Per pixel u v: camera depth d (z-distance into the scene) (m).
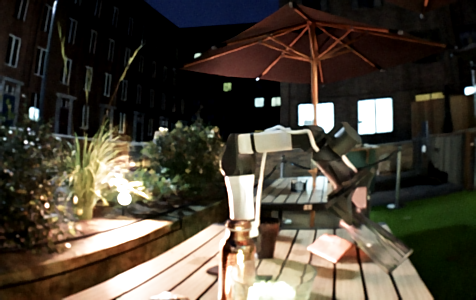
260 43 3.353
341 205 0.656
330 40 3.353
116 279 0.672
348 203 0.632
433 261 1.698
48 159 1.201
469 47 3.434
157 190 2.348
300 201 2.016
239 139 0.914
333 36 3.247
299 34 3.326
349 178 0.656
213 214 2.403
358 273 0.710
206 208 2.219
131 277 0.706
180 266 0.847
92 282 0.979
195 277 0.764
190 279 0.745
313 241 1.113
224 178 3.103
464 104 7.722
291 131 0.787
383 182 6.453
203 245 1.109
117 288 0.614
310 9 1.961
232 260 0.565
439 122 7.745
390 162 7.926
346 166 0.703
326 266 0.815
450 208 3.097
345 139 0.699
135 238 1.326
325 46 3.484
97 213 1.708
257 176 8.918
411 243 2.299
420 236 2.416
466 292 1.009
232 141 0.914
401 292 0.514
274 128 0.866
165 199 2.319
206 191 3.052
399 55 3.081
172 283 0.703
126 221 1.637
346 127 0.723
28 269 0.692
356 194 0.703
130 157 9.393
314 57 3.029
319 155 0.730
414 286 0.524
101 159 1.636
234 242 0.588
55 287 0.783
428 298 0.433
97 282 1.007
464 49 3.464
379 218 3.510
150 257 1.444
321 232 1.228
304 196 2.201
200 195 2.800
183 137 2.965
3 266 0.631
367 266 0.751
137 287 0.653
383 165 7.634
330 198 0.683
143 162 10.015
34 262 0.755
